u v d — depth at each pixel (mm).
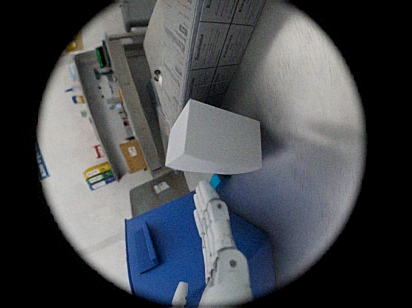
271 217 239
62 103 1618
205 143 151
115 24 1645
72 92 1666
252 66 173
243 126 179
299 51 122
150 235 312
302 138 152
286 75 142
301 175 167
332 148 127
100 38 1586
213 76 184
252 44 161
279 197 209
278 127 173
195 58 147
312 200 162
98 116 1853
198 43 134
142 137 1599
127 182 2102
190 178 578
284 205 205
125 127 2004
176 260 252
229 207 367
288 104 152
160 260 258
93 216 1890
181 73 176
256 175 238
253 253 235
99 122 1865
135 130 1531
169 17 152
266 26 138
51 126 1572
